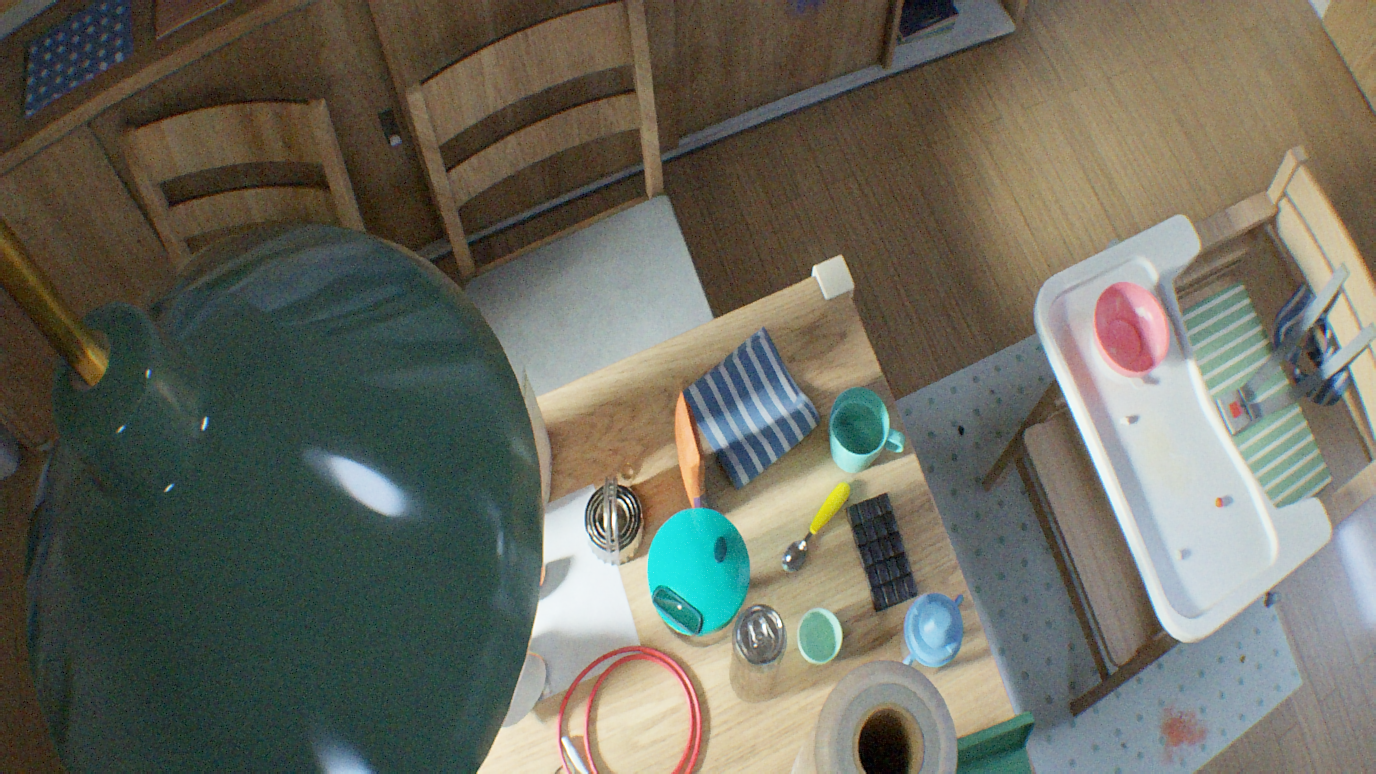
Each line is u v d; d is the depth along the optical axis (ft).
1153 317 4.518
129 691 1.387
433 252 7.339
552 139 5.611
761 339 4.688
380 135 6.315
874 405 4.406
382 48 5.776
